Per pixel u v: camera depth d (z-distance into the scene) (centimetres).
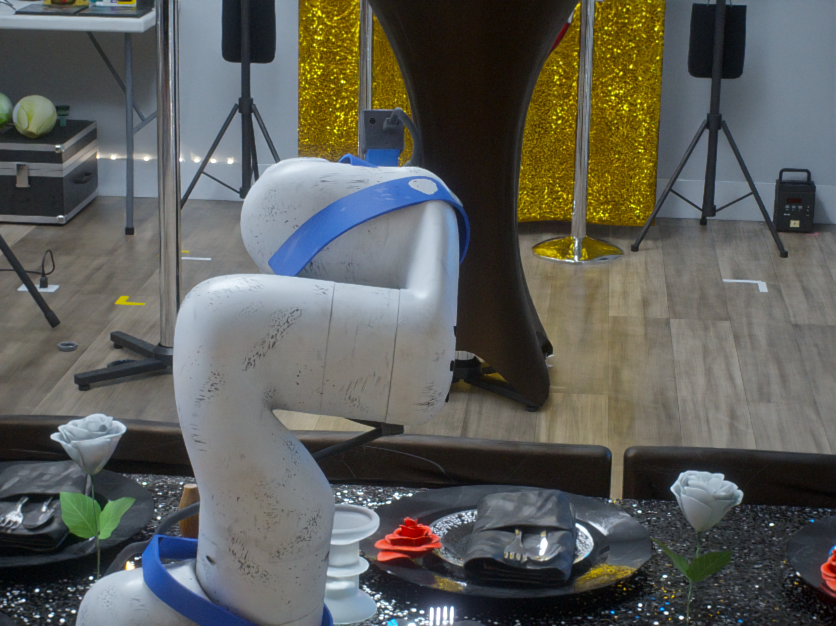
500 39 483.1
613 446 484.7
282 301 123.2
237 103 729.7
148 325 578.0
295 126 730.0
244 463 120.5
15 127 714.9
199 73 728.0
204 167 687.8
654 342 570.9
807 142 714.2
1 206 693.1
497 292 507.1
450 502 236.7
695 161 719.8
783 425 502.1
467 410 509.1
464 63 487.3
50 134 703.2
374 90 685.1
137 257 654.3
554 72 678.7
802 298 620.2
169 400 512.3
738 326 588.4
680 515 238.3
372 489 244.7
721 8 663.8
